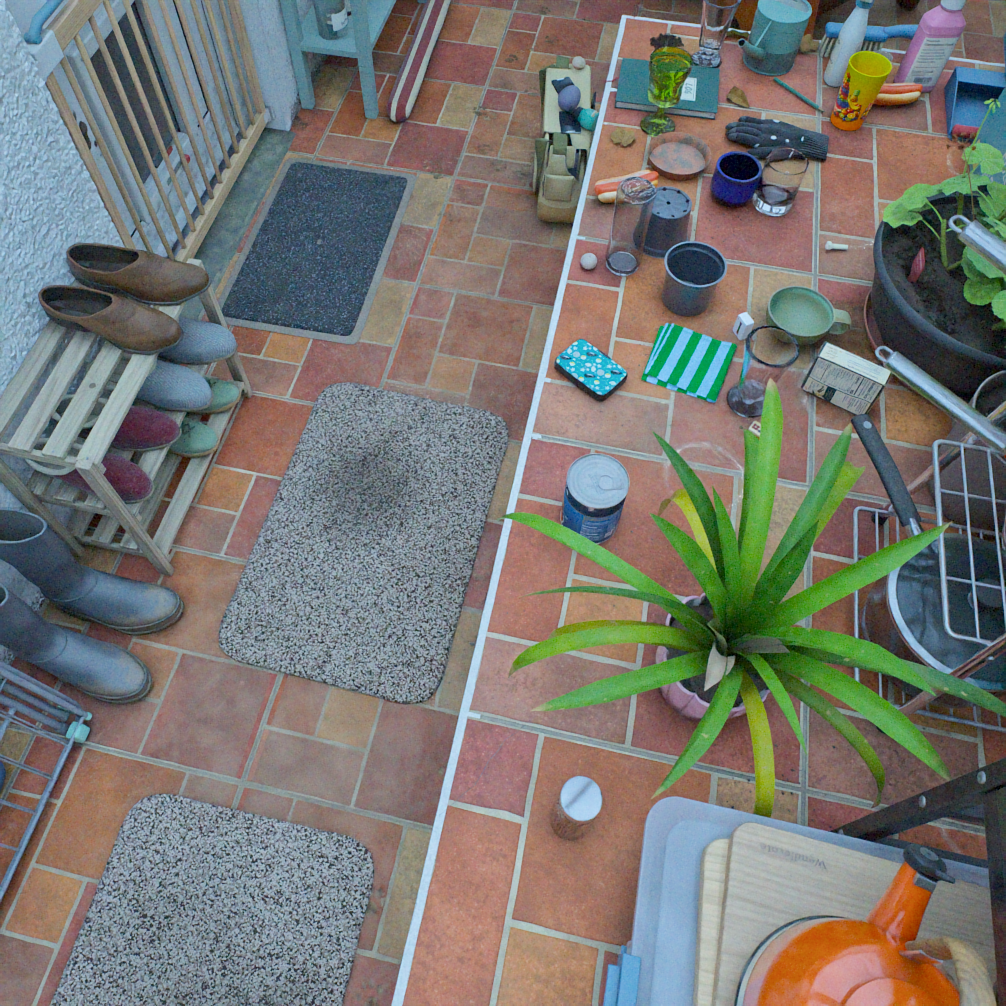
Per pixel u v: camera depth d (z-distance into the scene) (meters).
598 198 1.587
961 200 1.293
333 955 1.499
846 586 0.912
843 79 1.654
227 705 1.734
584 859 1.018
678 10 3.006
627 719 1.104
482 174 2.562
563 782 1.063
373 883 1.564
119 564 1.897
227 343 1.838
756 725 0.937
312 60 2.756
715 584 0.946
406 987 0.951
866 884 0.822
